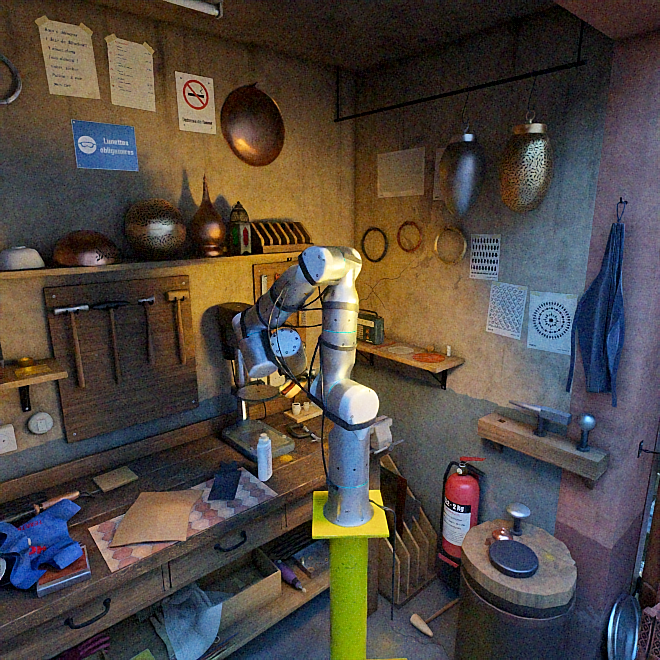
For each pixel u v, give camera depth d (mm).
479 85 1610
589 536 1717
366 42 1827
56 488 1625
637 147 1413
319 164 2179
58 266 1410
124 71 1576
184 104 1724
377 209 2253
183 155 1756
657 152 1377
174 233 1573
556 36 1534
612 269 1492
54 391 1607
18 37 1377
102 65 1531
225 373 2042
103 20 1511
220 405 2054
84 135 1530
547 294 1692
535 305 1732
